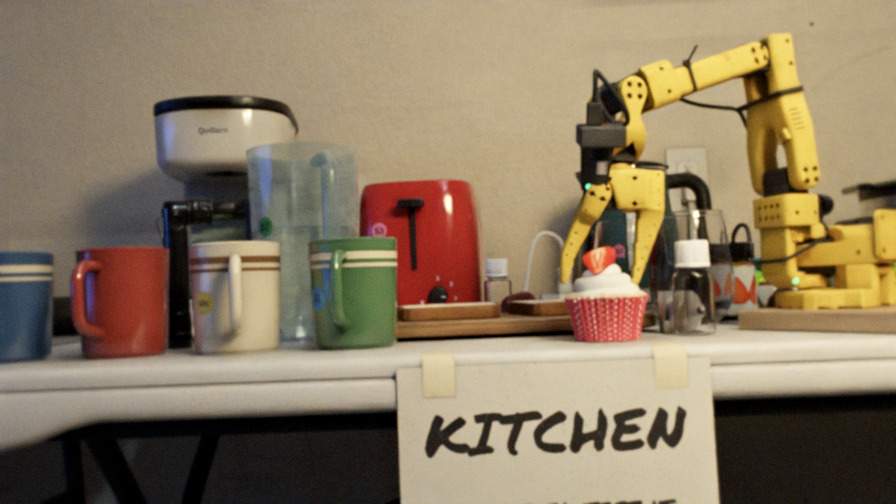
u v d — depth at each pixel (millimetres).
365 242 722
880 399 641
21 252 731
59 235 1465
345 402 634
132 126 1470
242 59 1470
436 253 1085
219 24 1474
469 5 1464
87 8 1481
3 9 1485
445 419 629
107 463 818
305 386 636
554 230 1445
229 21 1474
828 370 626
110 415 638
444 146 1455
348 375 638
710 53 1451
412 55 1463
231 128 1097
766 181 787
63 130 1473
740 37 1450
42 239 1466
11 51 1481
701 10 1454
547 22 1460
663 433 624
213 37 1473
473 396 630
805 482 1416
